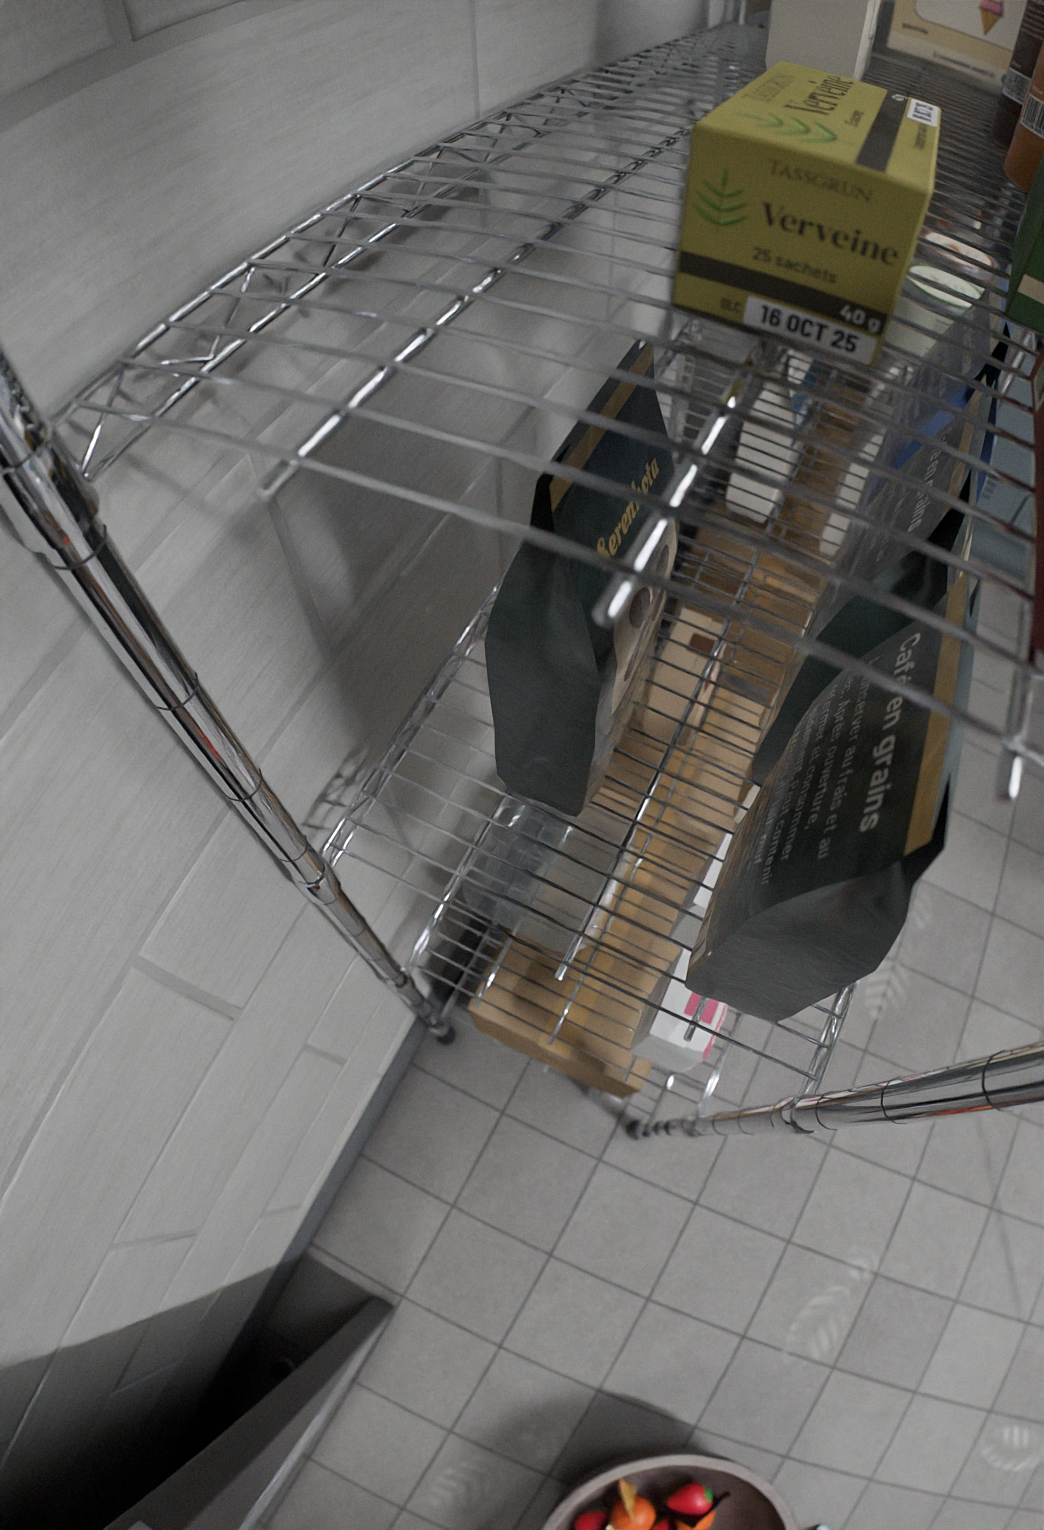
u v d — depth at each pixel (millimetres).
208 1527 456
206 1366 940
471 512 179
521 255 247
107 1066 461
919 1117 312
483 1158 1320
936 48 492
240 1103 709
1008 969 1439
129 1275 592
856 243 175
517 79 377
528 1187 1296
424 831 914
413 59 296
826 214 171
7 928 332
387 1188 1295
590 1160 1316
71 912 378
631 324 807
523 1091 1373
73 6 142
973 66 489
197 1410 975
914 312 779
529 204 483
